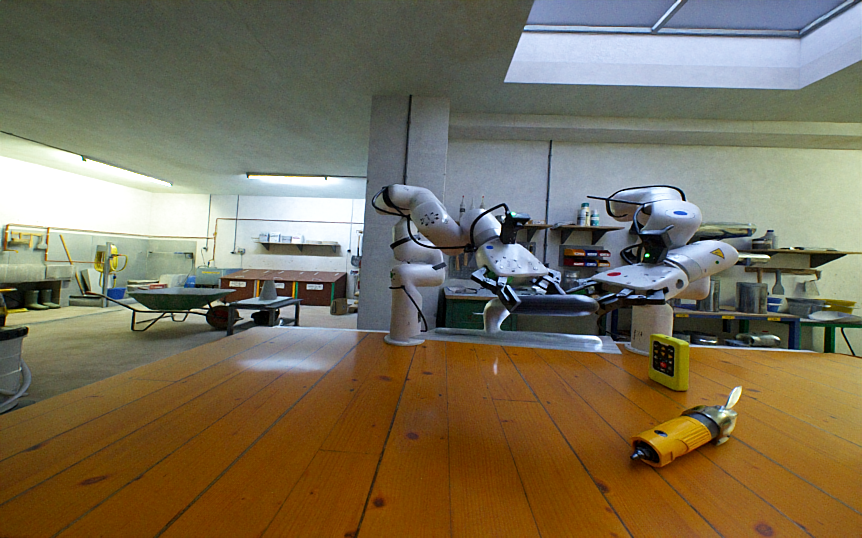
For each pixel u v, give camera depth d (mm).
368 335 881
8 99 2326
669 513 277
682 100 2017
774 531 262
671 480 320
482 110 2242
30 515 252
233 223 5793
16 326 1506
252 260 5770
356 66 1779
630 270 459
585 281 495
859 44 1590
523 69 1882
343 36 1542
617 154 2509
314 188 4994
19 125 2819
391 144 2077
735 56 1862
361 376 573
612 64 1873
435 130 2074
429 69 1783
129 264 5478
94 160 3750
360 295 2056
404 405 465
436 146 2071
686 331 2385
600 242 2494
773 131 2244
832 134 2236
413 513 267
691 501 292
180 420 402
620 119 2265
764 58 1859
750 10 1709
